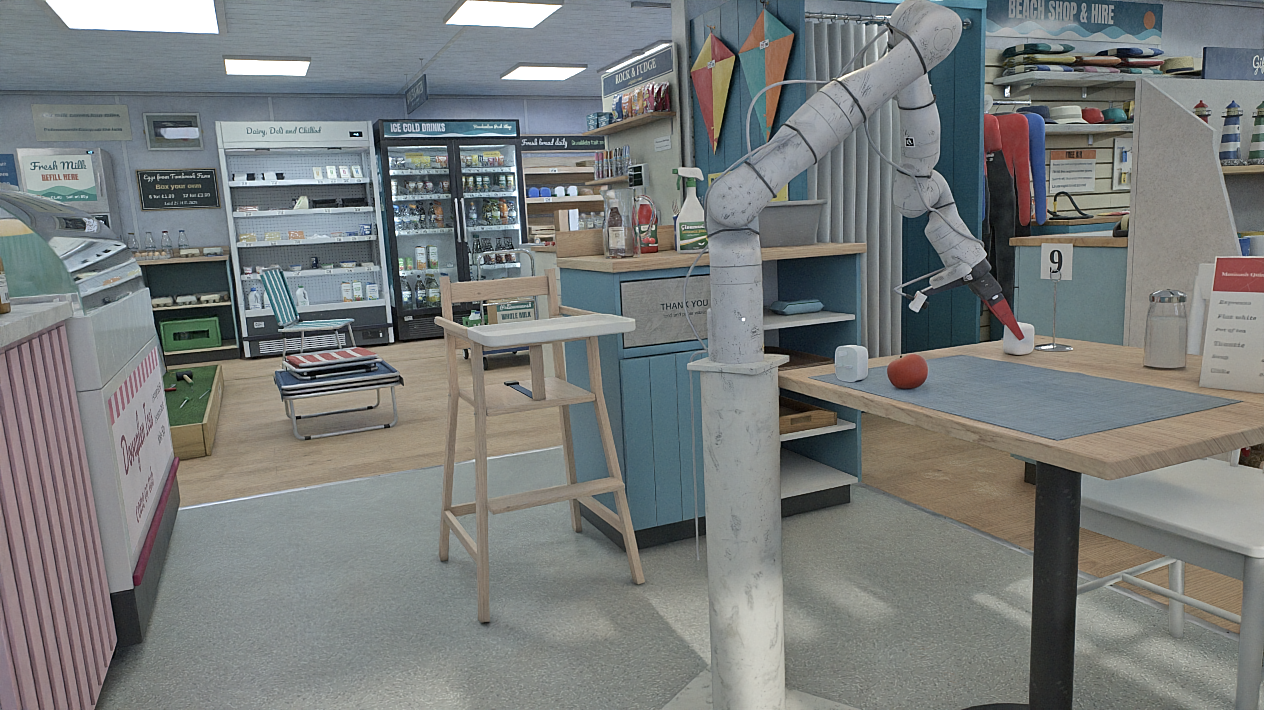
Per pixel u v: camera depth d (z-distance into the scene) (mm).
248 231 7701
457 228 7837
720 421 1497
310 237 7609
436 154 8338
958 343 4214
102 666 1853
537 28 5716
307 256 7932
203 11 4811
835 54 3640
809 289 3074
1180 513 1549
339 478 3631
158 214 7500
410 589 2475
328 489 3483
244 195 7648
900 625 2114
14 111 6982
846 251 2769
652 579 2457
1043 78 4965
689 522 2745
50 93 7055
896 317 3964
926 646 2008
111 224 6880
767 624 1556
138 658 2148
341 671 2032
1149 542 1573
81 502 1850
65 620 1638
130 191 7389
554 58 6798
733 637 1561
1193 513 1546
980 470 3291
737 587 1540
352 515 3148
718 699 1613
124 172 7354
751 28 3797
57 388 1797
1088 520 1682
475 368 2224
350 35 5637
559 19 5494
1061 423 1129
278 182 7387
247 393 5723
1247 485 1676
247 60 6097
